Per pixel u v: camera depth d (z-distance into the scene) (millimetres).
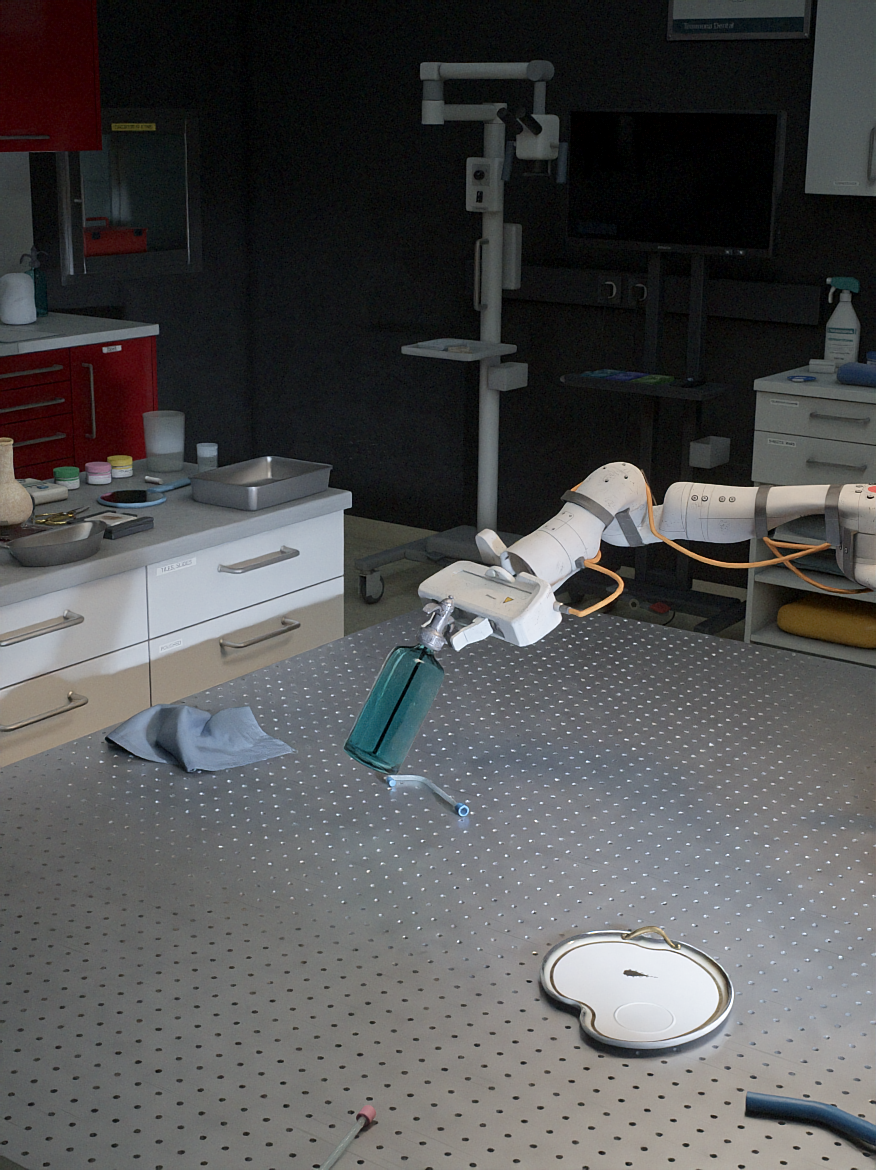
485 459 5444
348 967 1684
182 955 1704
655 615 5424
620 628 2787
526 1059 1526
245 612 2932
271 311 6270
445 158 5683
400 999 1625
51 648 2580
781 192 4627
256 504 2924
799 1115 1436
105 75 5579
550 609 1961
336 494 3064
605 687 2503
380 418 6078
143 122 5722
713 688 2505
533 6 5370
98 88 5124
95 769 2174
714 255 5188
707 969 1674
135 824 2011
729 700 2455
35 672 2562
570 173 4952
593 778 2165
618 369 5468
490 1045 1548
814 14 4850
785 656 2655
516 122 4683
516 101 5478
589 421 5572
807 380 4668
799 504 2006
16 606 2510
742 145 4625
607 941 1728
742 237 4681
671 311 5265
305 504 2990
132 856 1926
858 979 1673
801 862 1931
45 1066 1506
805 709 2422
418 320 5889
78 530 2685
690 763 2218
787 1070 1513
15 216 5366
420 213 5789
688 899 1837
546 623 1958
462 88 5587
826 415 4542
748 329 5174
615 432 5523
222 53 5995
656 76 5175
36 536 2613
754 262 5117
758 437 4709
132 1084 1480
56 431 4950
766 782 2158
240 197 6191
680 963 1686
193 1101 1456
